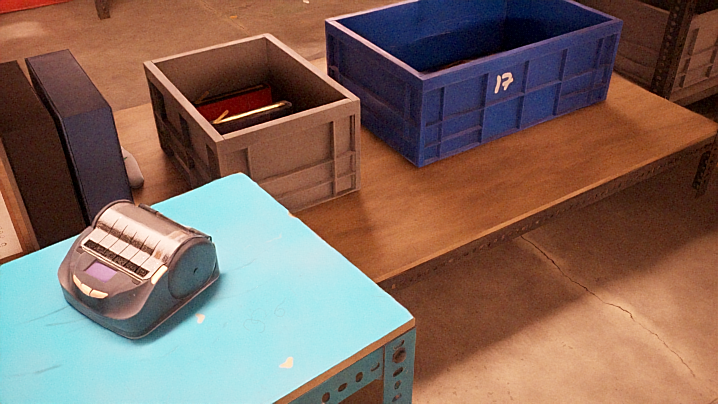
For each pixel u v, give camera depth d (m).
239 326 0.630
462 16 1.893
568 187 1.477
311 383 0.583
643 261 1.585
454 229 1.361
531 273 1.554
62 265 0.651
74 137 1.037
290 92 1.574
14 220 1.388
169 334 0.622
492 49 2.020
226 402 0.561
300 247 0.721
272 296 0.662
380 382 1.307
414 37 1.837
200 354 0.603
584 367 1.333
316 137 1.345
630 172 1.546
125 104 2.226
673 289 1.509
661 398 1.273
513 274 1.552
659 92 1.868
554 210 1.450
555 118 1.723
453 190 1.471
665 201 1.776
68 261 0.652
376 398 1.276
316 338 0.617
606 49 1.705
